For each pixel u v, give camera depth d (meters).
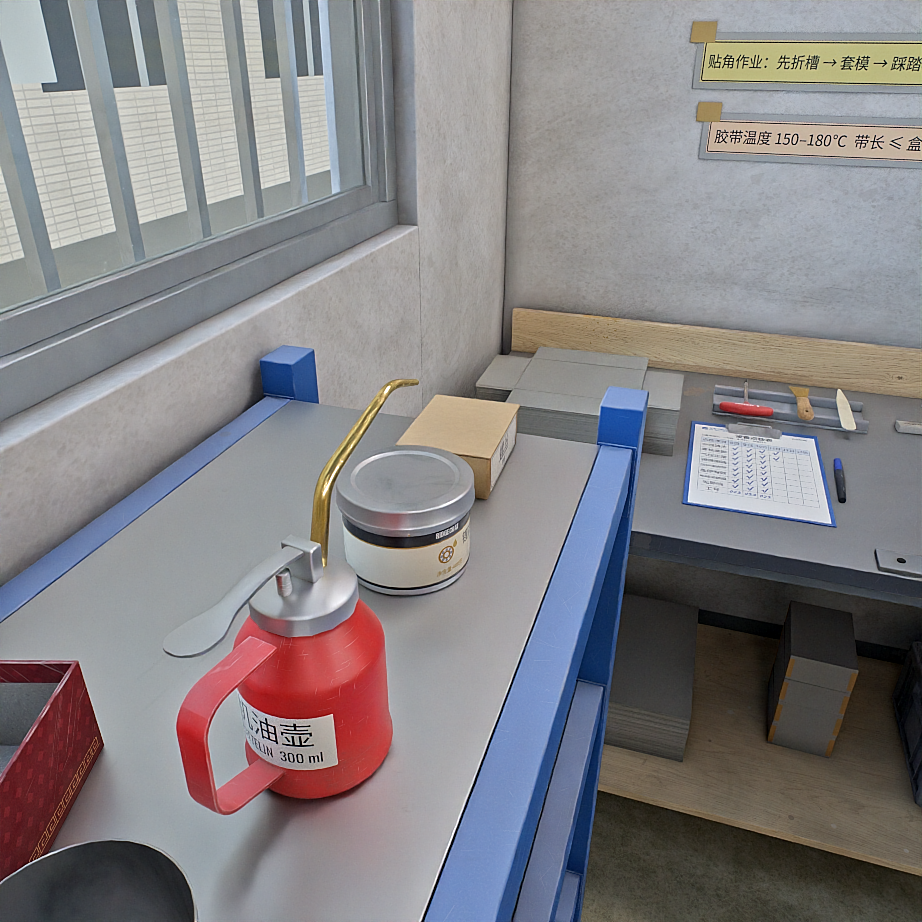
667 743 1.544
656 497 1.227
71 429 0.598
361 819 0.374
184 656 0.296
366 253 1.057
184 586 0.534
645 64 1.487
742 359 1.657
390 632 0.494
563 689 0.453
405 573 0.516
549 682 0.455
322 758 0.370
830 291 1.568
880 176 1.451
